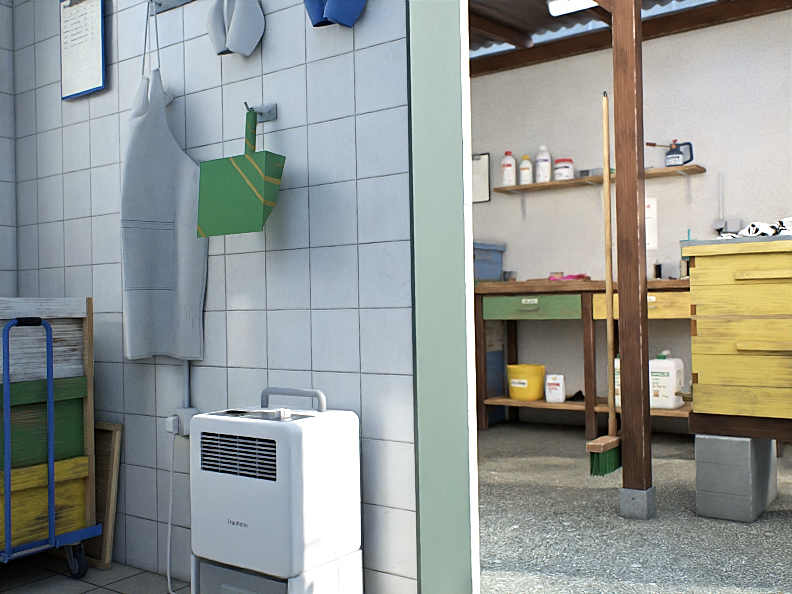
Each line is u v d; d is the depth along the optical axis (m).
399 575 1.771
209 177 1.972
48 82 2.594
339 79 1.870
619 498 3.032
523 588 2.097
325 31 1.895
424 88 1.788
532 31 4.869
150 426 2.289
